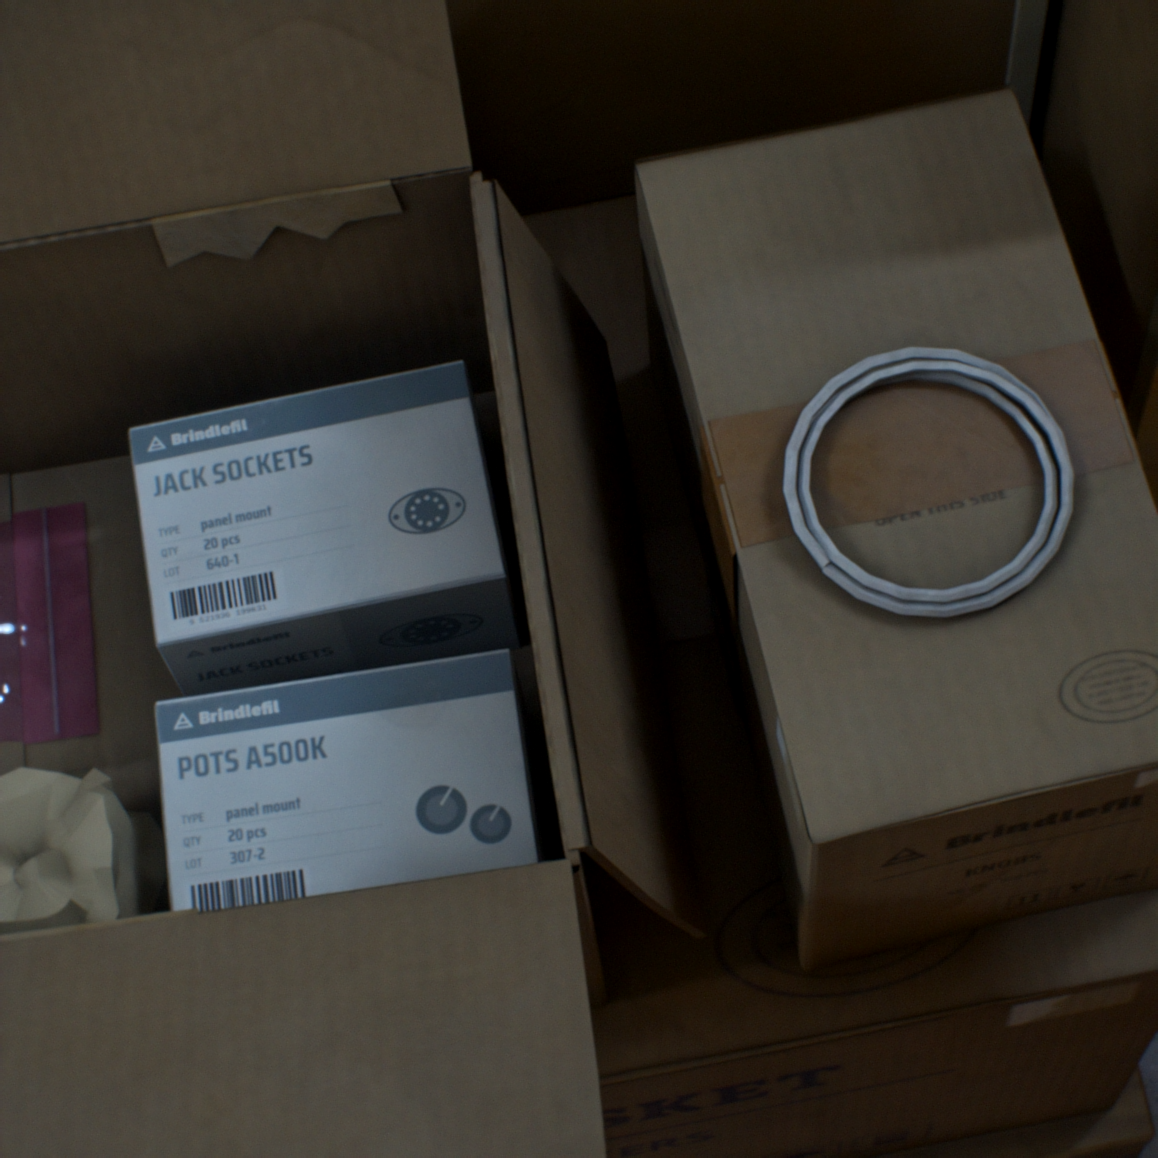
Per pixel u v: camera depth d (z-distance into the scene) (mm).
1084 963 950
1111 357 1213
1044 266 895
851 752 828
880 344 886
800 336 889
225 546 954
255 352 994
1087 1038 1027
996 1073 1053
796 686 839
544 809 980
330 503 959
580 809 813
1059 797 834
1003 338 885
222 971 779
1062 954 952
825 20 1146
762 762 942
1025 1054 1032
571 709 827
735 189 915
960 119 922
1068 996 959
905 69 1192
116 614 1023
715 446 874
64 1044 763
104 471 1049
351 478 963
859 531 858
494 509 956
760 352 888
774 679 840
